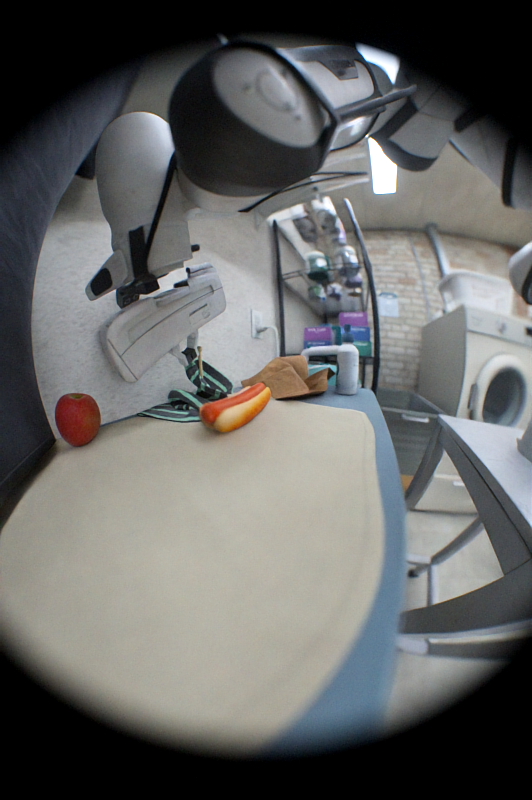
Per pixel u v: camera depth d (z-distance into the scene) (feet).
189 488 0.272
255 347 1.876
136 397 0.846
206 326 1.251
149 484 0.258
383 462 0.304
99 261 0.351
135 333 0.375
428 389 2.335
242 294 1.535
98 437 0.407
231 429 0.495
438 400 1.823
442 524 0.903
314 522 0.191
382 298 3.270
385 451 0.346
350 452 0.374
